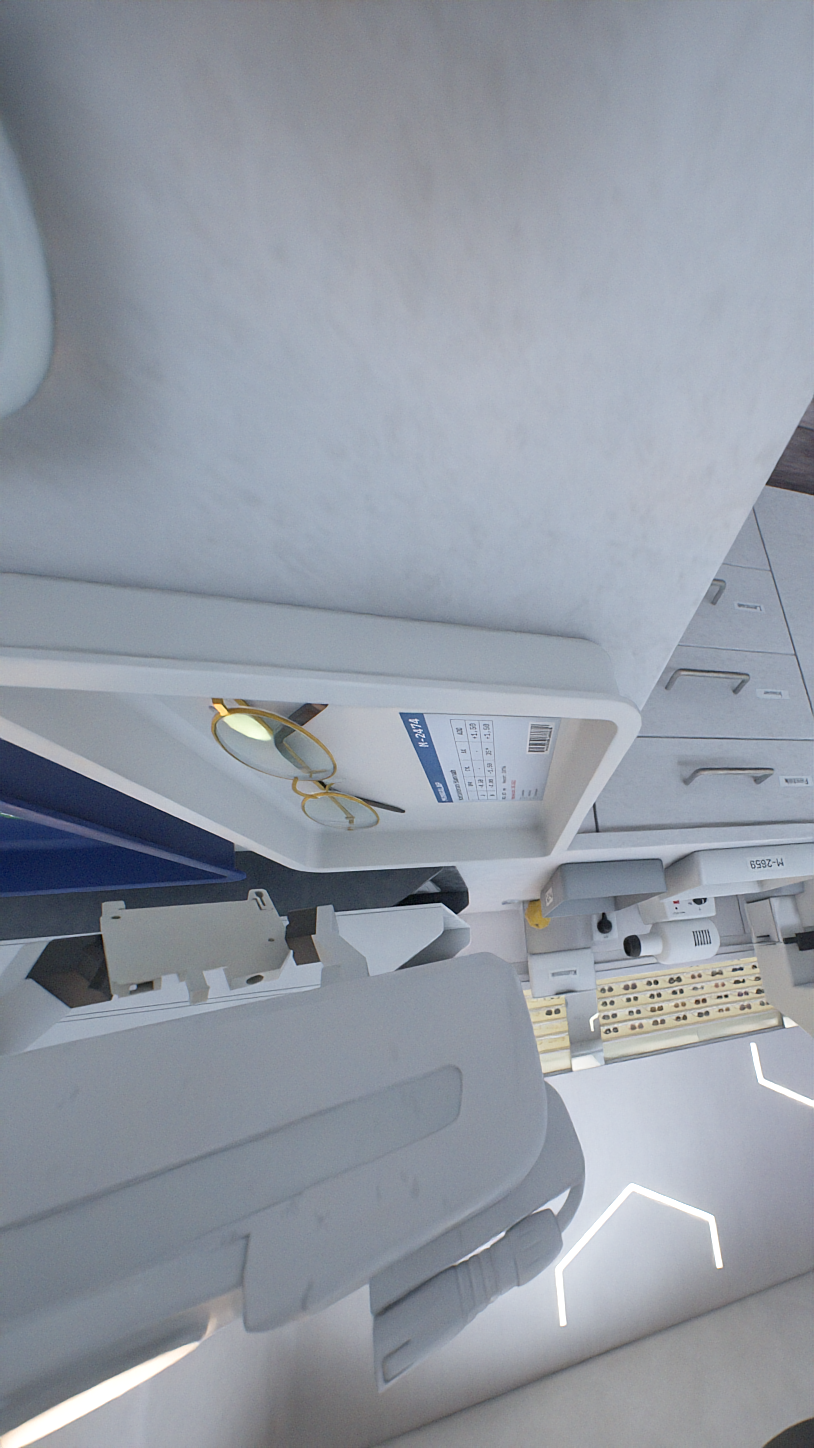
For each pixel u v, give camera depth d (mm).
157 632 100
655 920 802
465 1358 2374
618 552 112
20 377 56
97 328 65
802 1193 3080
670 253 64
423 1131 91
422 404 78
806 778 576
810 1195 3091
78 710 119
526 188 57
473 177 56
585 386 78
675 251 64
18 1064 79
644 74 51
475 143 54
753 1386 2249
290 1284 67
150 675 92
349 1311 2307
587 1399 2286
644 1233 2760
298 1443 2129
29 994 99
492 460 88
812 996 768
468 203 58
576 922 957
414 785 232
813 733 602
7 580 94
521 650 129
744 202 60
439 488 92
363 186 56
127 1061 84
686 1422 2121
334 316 66
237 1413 1864
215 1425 1733
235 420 77
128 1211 69
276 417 77
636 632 142
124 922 116
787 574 684
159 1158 74
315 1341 2243
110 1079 81
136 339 66
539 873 548
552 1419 2209
